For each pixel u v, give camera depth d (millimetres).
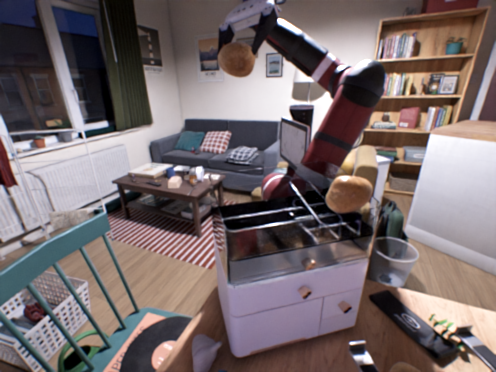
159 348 852
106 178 2826
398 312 614
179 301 1602
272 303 480
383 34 2577
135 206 2521
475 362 509
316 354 535
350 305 515
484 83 2400
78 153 2589
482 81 2404
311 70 774
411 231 2114
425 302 647
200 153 3331
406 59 2377
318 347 549
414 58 2350
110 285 1753
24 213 2145
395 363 512
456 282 1665
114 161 2886
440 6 2153
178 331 909
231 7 3112
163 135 3705
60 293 1548
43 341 1367
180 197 2174
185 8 3359
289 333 527
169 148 3523
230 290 451
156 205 2492
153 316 974
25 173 2108
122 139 3058
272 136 3190
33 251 699
